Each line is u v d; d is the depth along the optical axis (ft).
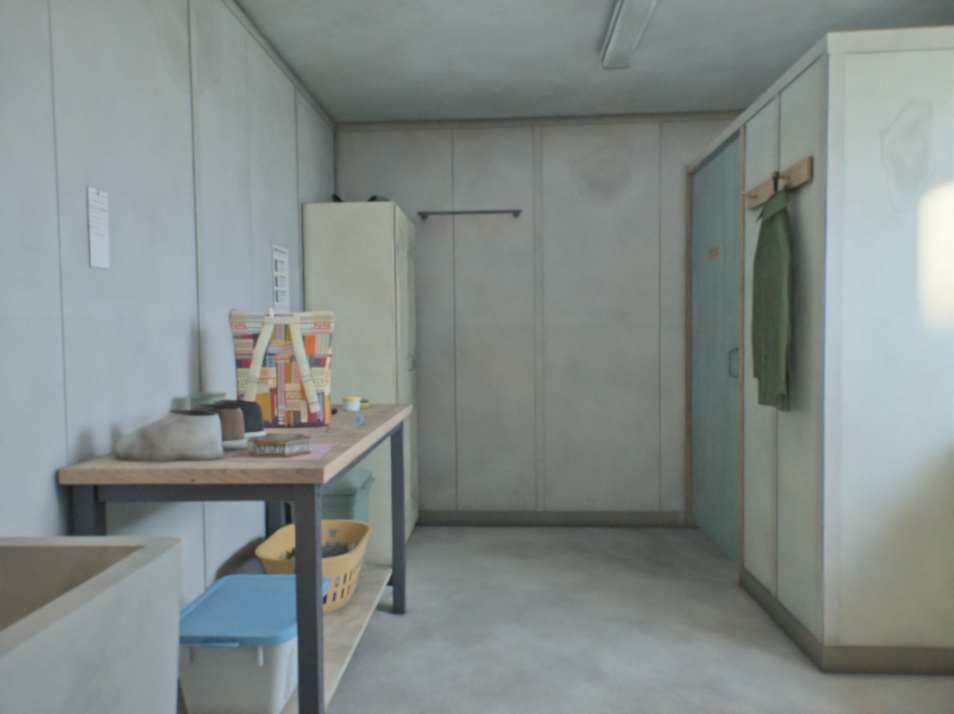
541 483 13.690
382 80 11.371
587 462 13.638
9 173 4.760
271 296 9.936
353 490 9.956
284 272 10.485
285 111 10.670
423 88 11.758
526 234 13.523
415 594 10.219
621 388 13.542
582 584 10.546
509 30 9.566
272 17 9.110
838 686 7.495
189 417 5.339
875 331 7.630
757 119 9.649
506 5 8.843
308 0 8.660
